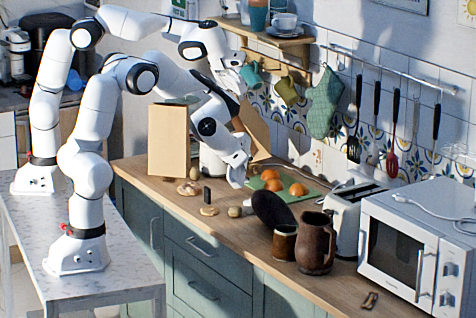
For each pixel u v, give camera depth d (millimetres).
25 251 3481
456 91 3342
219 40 3739
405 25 3507
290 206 3815
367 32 3682
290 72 4078
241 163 3536
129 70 3222
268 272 3368
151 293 3283
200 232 3739
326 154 4013
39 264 3391
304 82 4014
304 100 4063
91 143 3303
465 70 3308
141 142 5334
